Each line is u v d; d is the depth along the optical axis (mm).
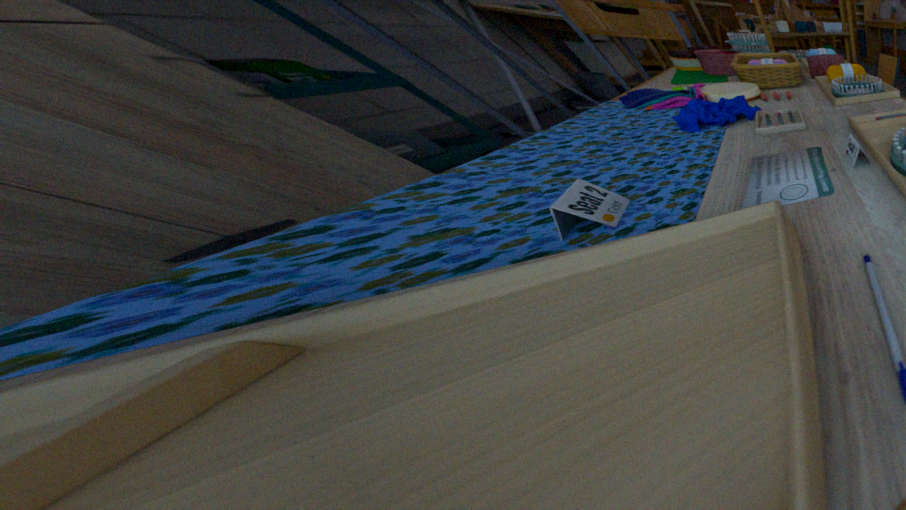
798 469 117
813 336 223
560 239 328
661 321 190
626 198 385
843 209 369
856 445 171
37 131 1054
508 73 2279
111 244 1048
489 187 416
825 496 156
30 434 184
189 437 173
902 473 163
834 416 182
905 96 3622
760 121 669
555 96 2932
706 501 127
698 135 593
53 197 1033
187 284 304
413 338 197
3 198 1006
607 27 1633
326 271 308
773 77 957
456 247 325
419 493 144
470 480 144
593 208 338
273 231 1183
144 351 264
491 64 2566
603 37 4020
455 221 359
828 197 394
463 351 188
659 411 151
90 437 168
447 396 170
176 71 1199
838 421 180
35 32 1109
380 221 362
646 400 156
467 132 2233
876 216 356
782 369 162
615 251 231
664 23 1706
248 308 283
